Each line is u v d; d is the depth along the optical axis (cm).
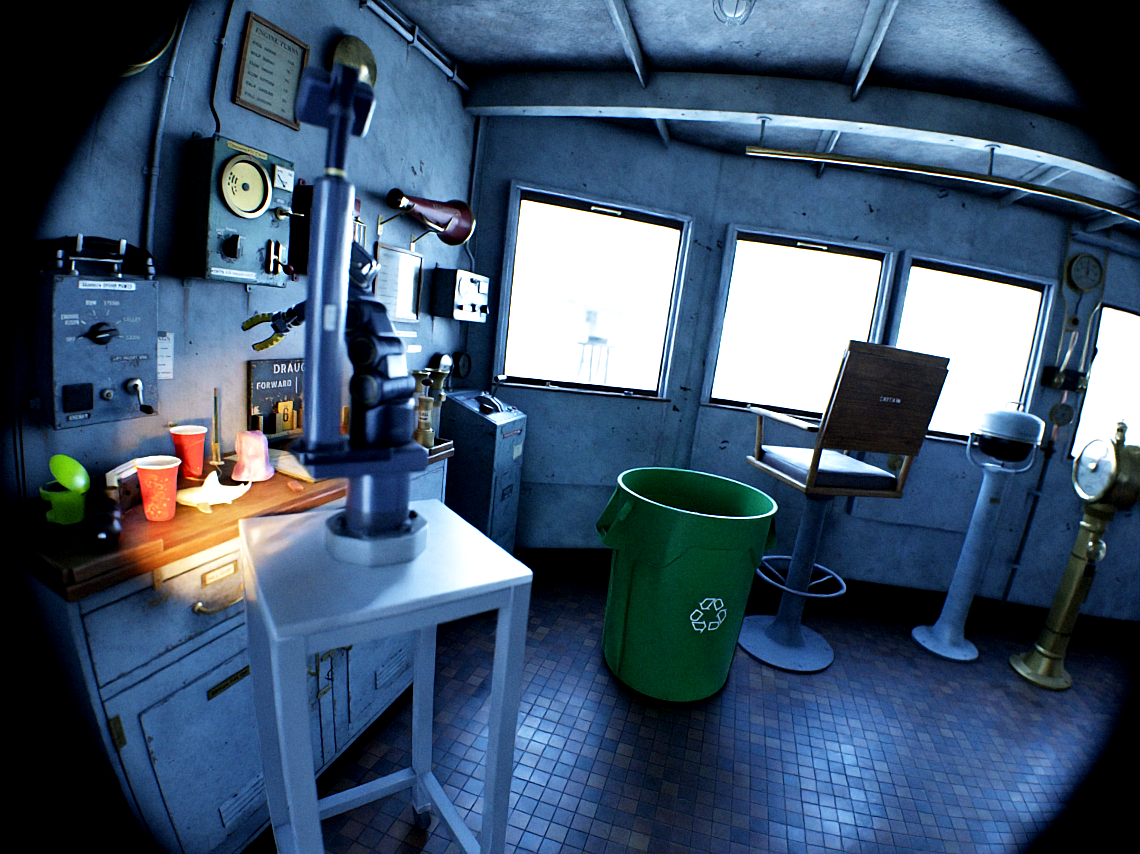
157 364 102.0
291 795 66.6
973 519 243.1
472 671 198.5
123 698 74.8
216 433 123.9
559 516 291.5
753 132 235.8
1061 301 258.1
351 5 141.8
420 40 174.7
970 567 242.4
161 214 105.5
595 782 153.6
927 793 156.6
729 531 177.7
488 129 236.0
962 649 246.1
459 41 182.4
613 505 204.4
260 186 118.2
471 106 211.5
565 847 130.0
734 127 233.6
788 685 213.1
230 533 92.8
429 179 202.1
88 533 73.5
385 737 158.9
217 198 108.3
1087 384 252.2
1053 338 262.5
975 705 206.1
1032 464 231.2
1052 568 280.8
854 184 262.7
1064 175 200.8
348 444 76.6
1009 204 253.3
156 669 81.4
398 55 168.0
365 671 145.6
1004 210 254.3
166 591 82.5
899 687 217.1
